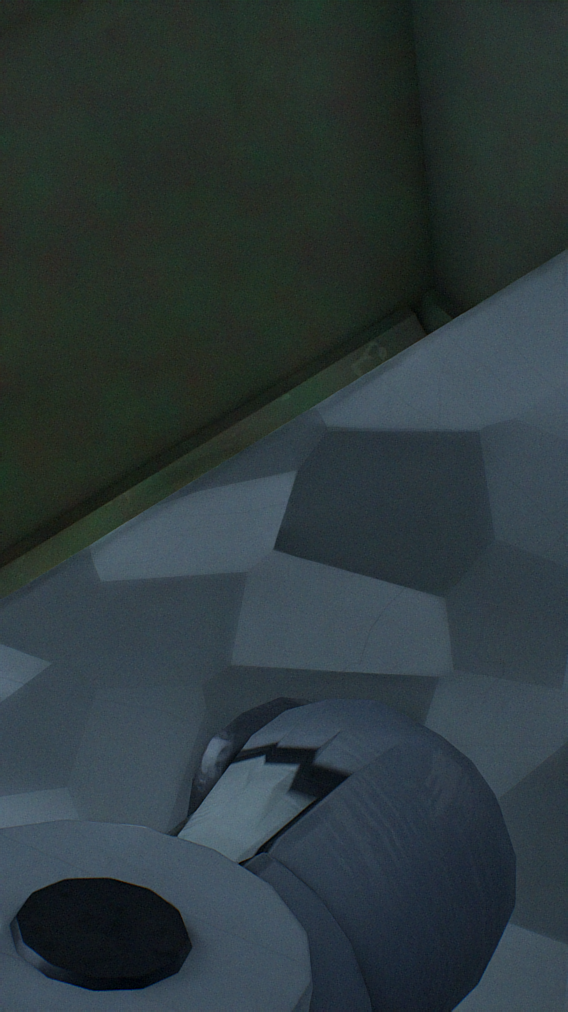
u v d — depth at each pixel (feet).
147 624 0.863
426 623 0.852
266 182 3.841
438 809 0.431
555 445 0.893
